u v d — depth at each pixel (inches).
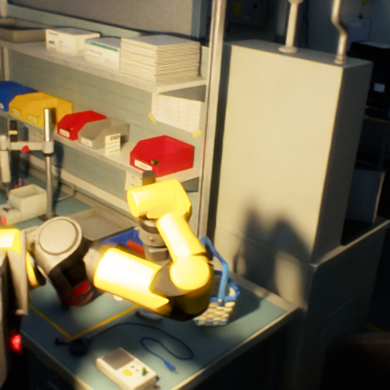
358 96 72.29
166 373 62.52
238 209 83.83
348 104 71.04
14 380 103.11
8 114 99.91
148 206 52.41
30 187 97.37
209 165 79.67
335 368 68.33
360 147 229.11
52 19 96.92
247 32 236.70
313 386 90.26
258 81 75.90
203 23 80.59
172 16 83.24
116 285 46.78
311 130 72.10
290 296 80.99
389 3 208.36
